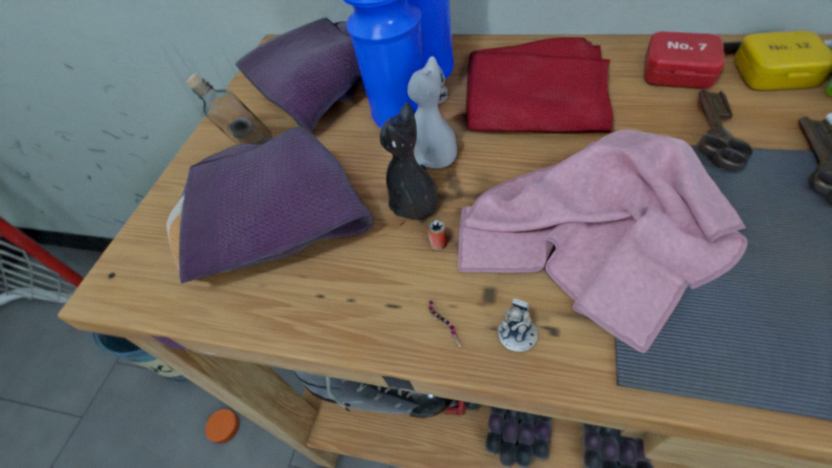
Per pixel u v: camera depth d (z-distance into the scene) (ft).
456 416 2.926
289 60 1.855
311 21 2.262
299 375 2.495
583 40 1.910
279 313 1.334
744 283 1.197
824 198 1.324
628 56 1.869
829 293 1.153
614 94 1.738
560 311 1.230
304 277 1.401
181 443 3.746
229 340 1.300
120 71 2.820
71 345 4.450
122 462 3.712
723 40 1.856
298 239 1.315
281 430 2.594
